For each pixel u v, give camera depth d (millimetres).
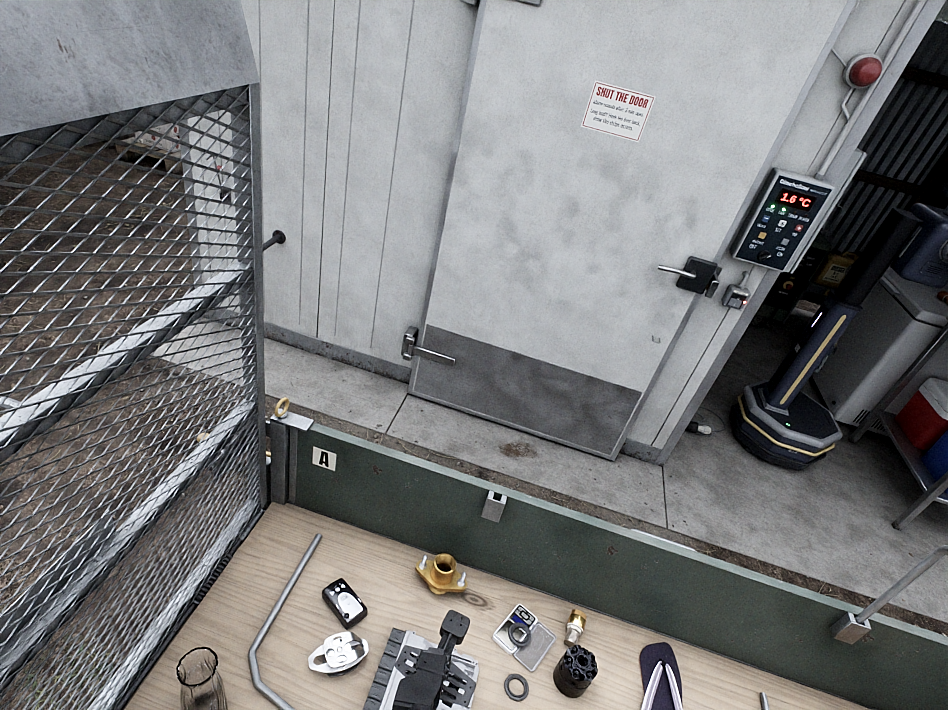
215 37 771
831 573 2410
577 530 1284
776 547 2468
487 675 1243
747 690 1339
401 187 2298
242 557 1351
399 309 2631
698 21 1679
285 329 2871
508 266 2273
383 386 2814
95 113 603
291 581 1310
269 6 2044
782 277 4097
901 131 3922
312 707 1122
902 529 2739
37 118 543
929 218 2280
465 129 2022
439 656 914
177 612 1175
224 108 813
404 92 2091
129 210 3782
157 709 1066
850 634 1211
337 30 2031
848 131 1789
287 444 1372
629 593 1360
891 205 4184
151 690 1089
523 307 2359
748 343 4052
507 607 1387
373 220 2412
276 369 2752
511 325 2421
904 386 3006
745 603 1277
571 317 2327
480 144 2037
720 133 1825
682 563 1258
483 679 1234
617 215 2052
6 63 512
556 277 2246
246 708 1097
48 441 2147
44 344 2572
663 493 2600
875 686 1321
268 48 2127
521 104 1929
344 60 2082
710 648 1397
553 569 1382
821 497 2811
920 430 2876
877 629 1218
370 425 2569
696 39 1705
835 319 2568
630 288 2193
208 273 2802
